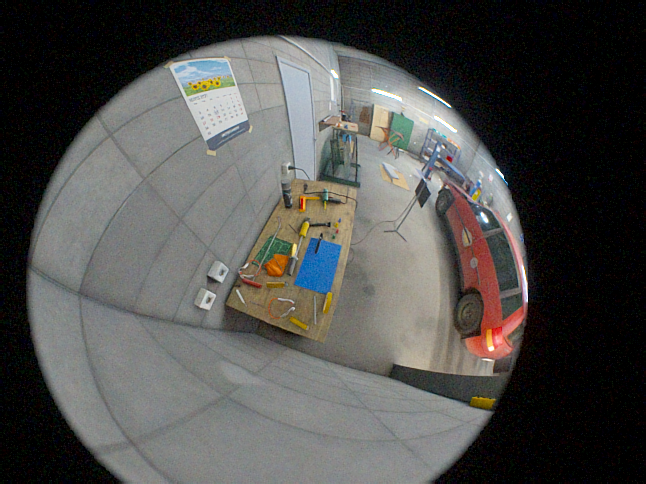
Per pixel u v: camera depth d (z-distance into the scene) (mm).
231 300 852
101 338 125
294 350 1432
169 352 269
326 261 835
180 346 339
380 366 1256
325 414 254
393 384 771
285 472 75
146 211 289
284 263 863
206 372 278
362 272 1661
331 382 572
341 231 896
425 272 1480
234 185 596
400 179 2209
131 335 217
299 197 1029
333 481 56
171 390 154
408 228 1755
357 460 91
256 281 867
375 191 2123
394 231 1777
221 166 470
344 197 1006
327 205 994
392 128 2335
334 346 1442
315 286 796
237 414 177
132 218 255
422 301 1373
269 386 347
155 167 242
